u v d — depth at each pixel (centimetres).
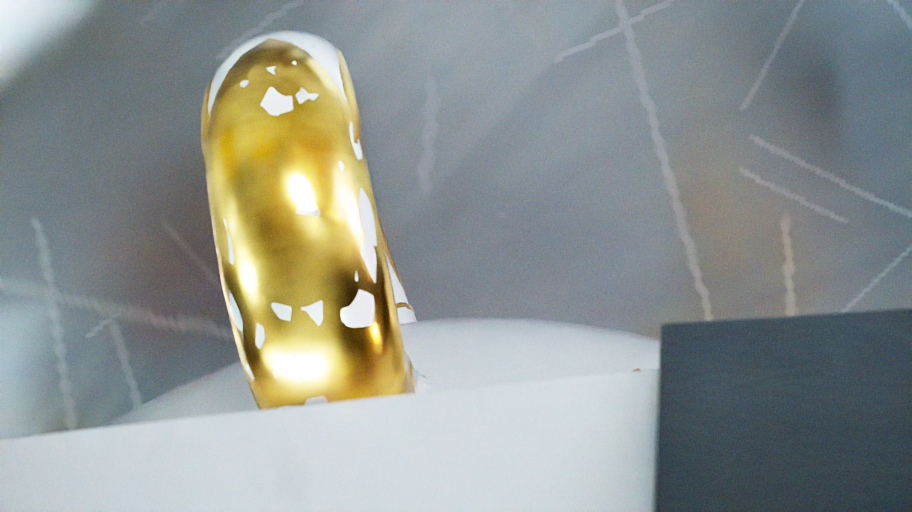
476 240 16.4
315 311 10.8
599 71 15.8
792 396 6.3
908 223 16.7
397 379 11.3
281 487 6.4
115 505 6.4
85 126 15.6
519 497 6.1
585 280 16.7
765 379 6.5
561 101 15.9
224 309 16.5
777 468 5.6
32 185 15.8
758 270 16.8
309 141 10.9
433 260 16.5
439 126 15.9
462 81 15.7
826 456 5.6
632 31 15.6
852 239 16.7
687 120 16.1
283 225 10.8
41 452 6.9
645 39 15.7
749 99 16.0
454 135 15.9
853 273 16.9
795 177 16.4
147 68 15.4
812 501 5.3
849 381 6.4
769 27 15.7
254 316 10.9
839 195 16.5
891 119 16.2
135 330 16.6
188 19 15.3
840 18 15.7
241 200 10.8
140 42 15.3
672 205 16.4
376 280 10.9
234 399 13.0
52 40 15.3
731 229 16.6
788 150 16.3
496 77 15.7
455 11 15.4
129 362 16.7
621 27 15.6
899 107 16.2
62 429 17.0
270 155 10.9
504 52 15.6
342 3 15.3
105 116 15.6
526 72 15.7
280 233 10.8
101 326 16.5
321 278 10.8
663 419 6.1
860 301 17.0
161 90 15.5
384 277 11.0
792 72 15.9
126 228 16.1
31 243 16.1
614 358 13.2
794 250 16.7
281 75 11.2
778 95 16.0
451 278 16.6
